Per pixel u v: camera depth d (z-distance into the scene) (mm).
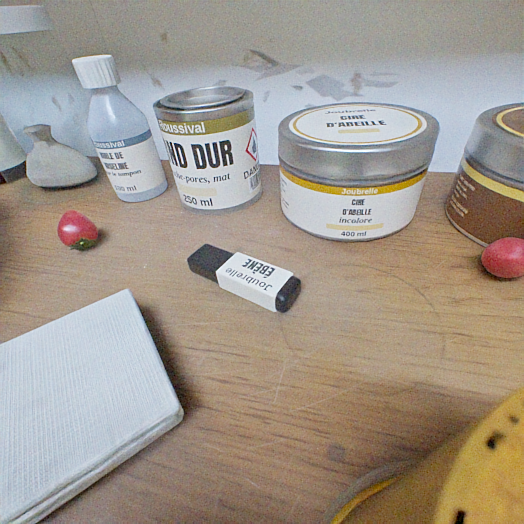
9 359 121
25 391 110
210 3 250
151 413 101
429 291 159
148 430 99
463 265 172
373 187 169
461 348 132
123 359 118
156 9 263
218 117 190
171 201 259
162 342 146
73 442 95
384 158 158
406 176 169
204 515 94
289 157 184
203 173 212
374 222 185
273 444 108
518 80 228
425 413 113
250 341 143
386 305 154
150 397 105
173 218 237
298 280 156
